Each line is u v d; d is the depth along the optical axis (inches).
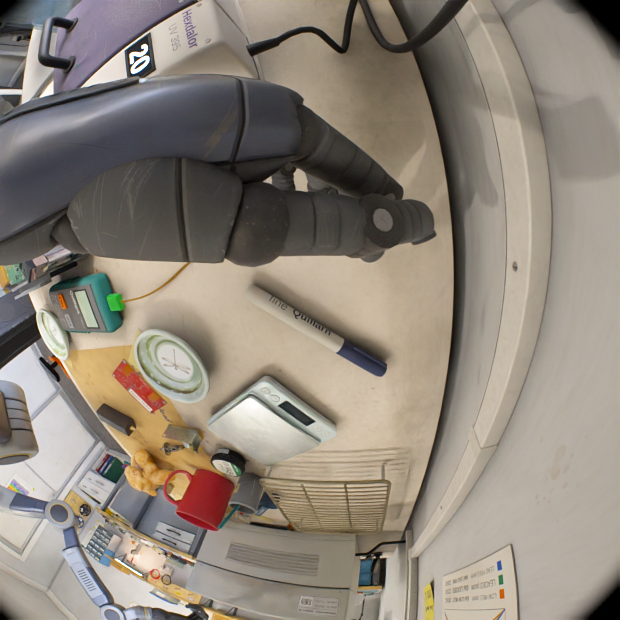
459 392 9.16
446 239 6.65
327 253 2.75
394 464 11.68
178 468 16.56
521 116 2.18
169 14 2.27
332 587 12.41
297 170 6.59
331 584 12.71
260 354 9.65
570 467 2.15
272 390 9.65
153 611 9.05
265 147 1.97
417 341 8.30
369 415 10.19
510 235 3.71
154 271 8.87
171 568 54.23
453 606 4.04
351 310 8.23
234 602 11.50
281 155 2.12
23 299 16.77
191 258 2.21
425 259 7.06
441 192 6.08
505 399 4.57
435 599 6.14
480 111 3.75
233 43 3.16
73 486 70.35
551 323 3.32
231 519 17.75
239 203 2.02
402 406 9.70
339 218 2.47
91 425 90.52
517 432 4.38
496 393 4.85
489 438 5.21
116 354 11.53
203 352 10.17
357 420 10.43
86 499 73.86
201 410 12.04
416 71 4.49
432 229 3.08
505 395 4.52
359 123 5.66
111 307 9.28
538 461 3.22
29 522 38.68
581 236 2.16
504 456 4.82
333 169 2.61
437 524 8.37
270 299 8.04
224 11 2.75
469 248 7.02
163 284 8.88
